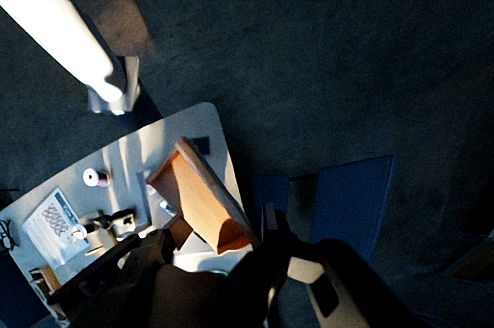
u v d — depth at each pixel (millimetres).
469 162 832
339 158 907
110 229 401
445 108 755
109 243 392
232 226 104
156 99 885
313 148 906
